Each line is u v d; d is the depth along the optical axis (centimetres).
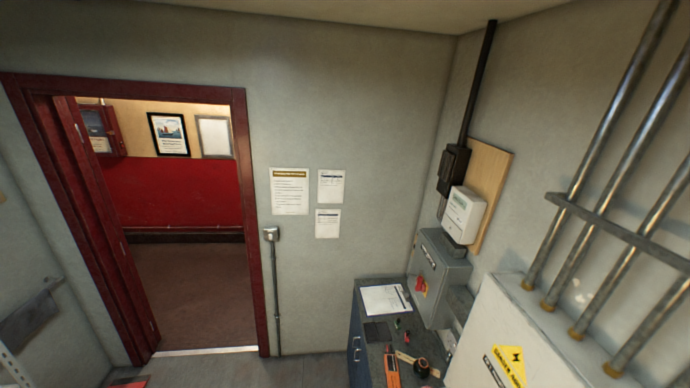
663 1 43.9
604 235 56.9
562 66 67.5
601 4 58.4
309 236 156.5
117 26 102.4
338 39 113.4
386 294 157.7
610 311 55.4
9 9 96.5
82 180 133.5
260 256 157.6
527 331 61.9
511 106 84.9
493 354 73.4
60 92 109.5
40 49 102.7
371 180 145.1
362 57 117.6
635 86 51.9
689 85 44.3
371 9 86.4
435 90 127.8
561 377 53.3
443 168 110.4
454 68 121.0
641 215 50.5
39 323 128.3
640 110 51.0
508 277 75.7
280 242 155.9
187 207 303.4
